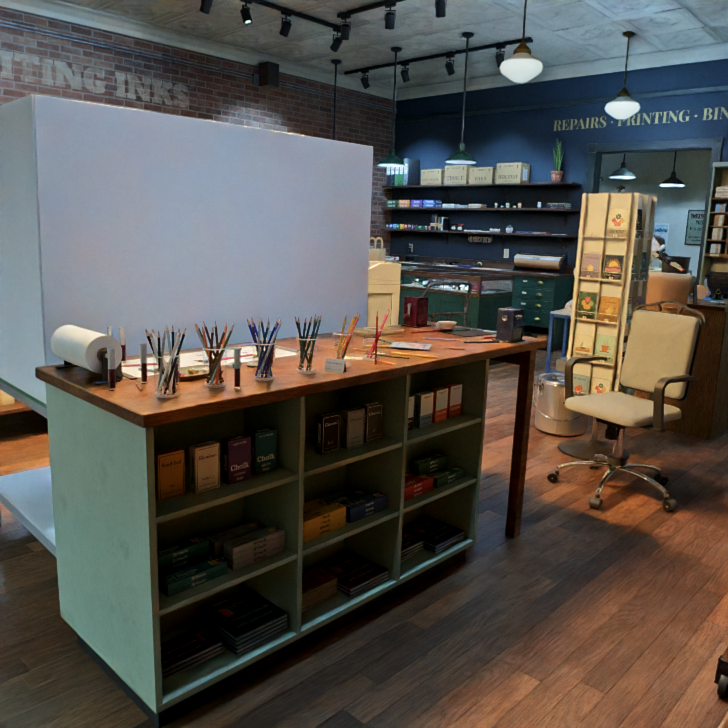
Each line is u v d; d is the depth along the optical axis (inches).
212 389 68.81
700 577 104.64
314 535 81.56
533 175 320.50
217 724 70.03
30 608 89.54
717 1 209.24
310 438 88.06
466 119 342.93
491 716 72.74
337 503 85.71
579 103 299.68
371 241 377.03
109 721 69.67
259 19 251.00
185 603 67.02
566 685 78.22
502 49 278.38
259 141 98.97
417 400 94.53
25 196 80.97
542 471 150.47
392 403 89.11
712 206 259.12
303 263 108.73
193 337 96.53
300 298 109.49
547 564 107.57
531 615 92.80
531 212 323.56
